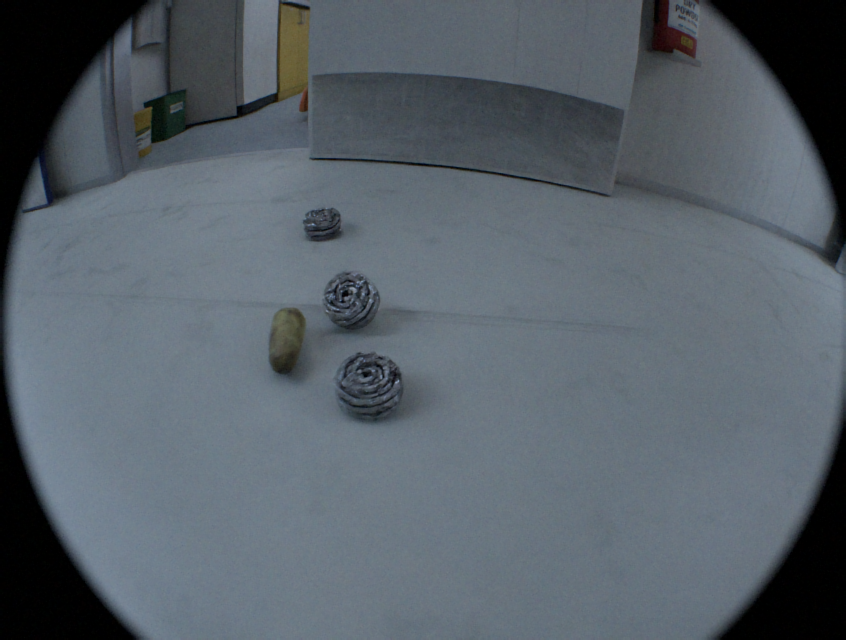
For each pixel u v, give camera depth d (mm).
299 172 1083
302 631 245
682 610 244
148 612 211
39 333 476
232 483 355
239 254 704
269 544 310
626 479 384
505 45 863
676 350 562
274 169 1114
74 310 541
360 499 362
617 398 481
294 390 463
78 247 747
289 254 707
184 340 512
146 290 602
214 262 680
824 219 1158
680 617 238
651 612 253
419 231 798
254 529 319
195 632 214
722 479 368
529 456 412
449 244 763
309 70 975
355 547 321
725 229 1105
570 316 612
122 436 366
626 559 307
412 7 820
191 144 1551
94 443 345
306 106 1768
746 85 874
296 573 291
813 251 1290
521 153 1069
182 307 570
